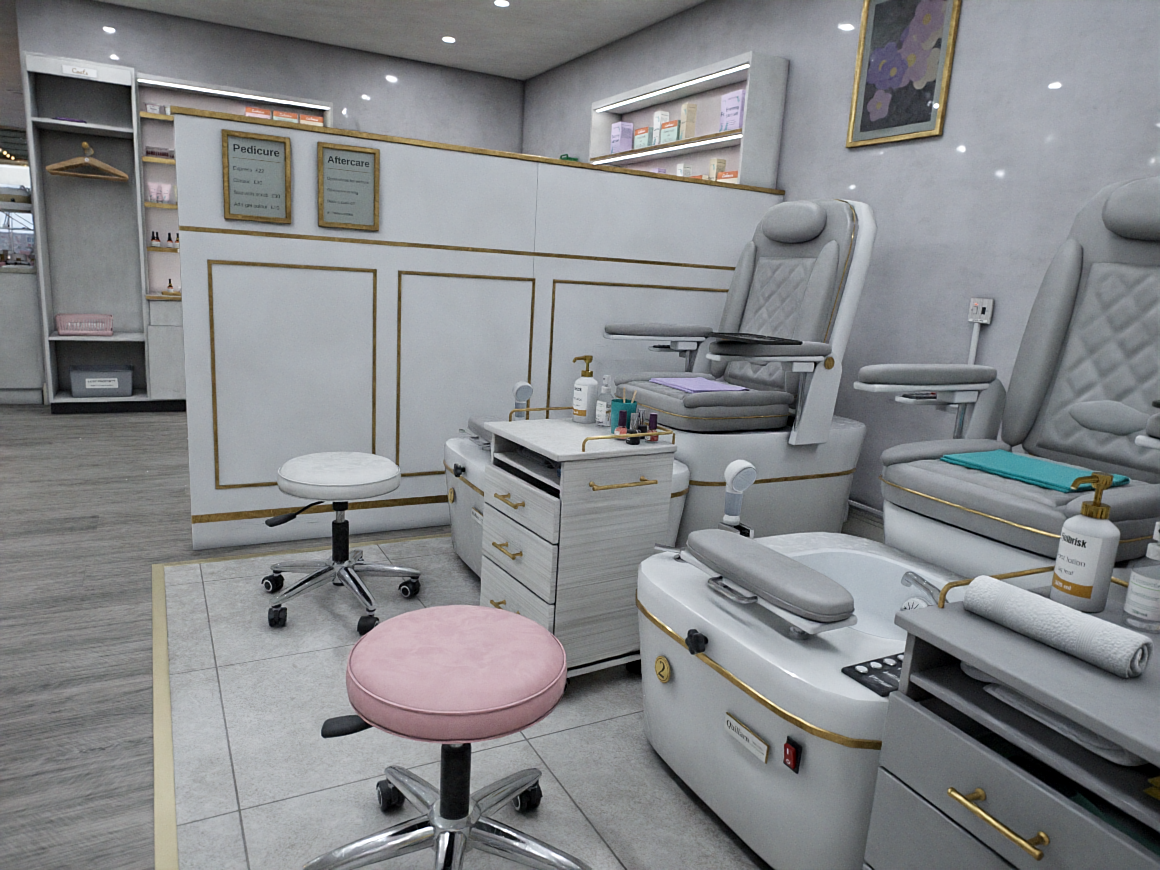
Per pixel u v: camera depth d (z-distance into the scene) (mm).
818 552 1861
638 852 1463
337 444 2955
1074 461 2012
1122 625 1022
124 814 1478
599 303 3356
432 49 5407
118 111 4951
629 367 3494
